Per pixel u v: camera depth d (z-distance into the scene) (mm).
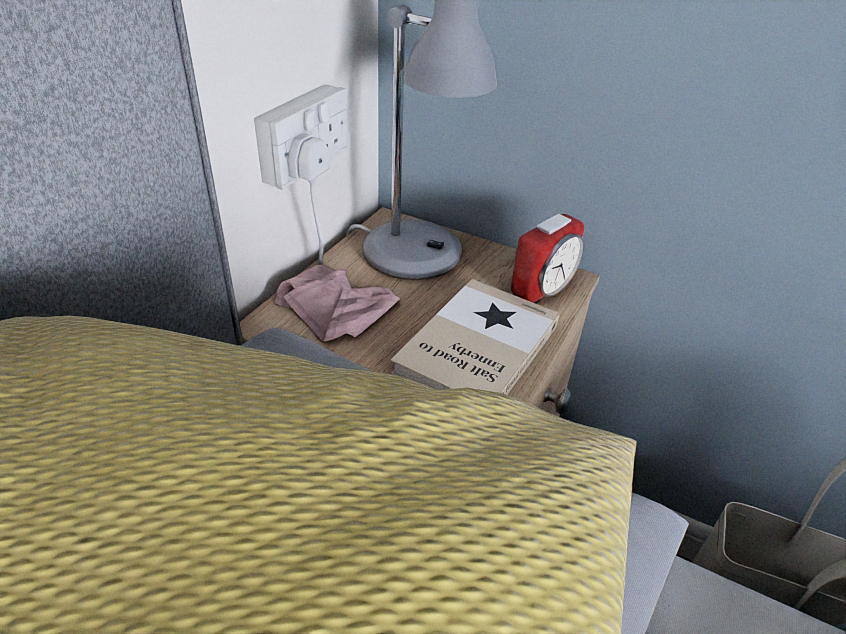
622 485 312
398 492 254
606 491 296
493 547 241
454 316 792
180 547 230
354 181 985
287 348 559
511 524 251
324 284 847
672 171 816
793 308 838
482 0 812
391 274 894
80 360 314
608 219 895
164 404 284
